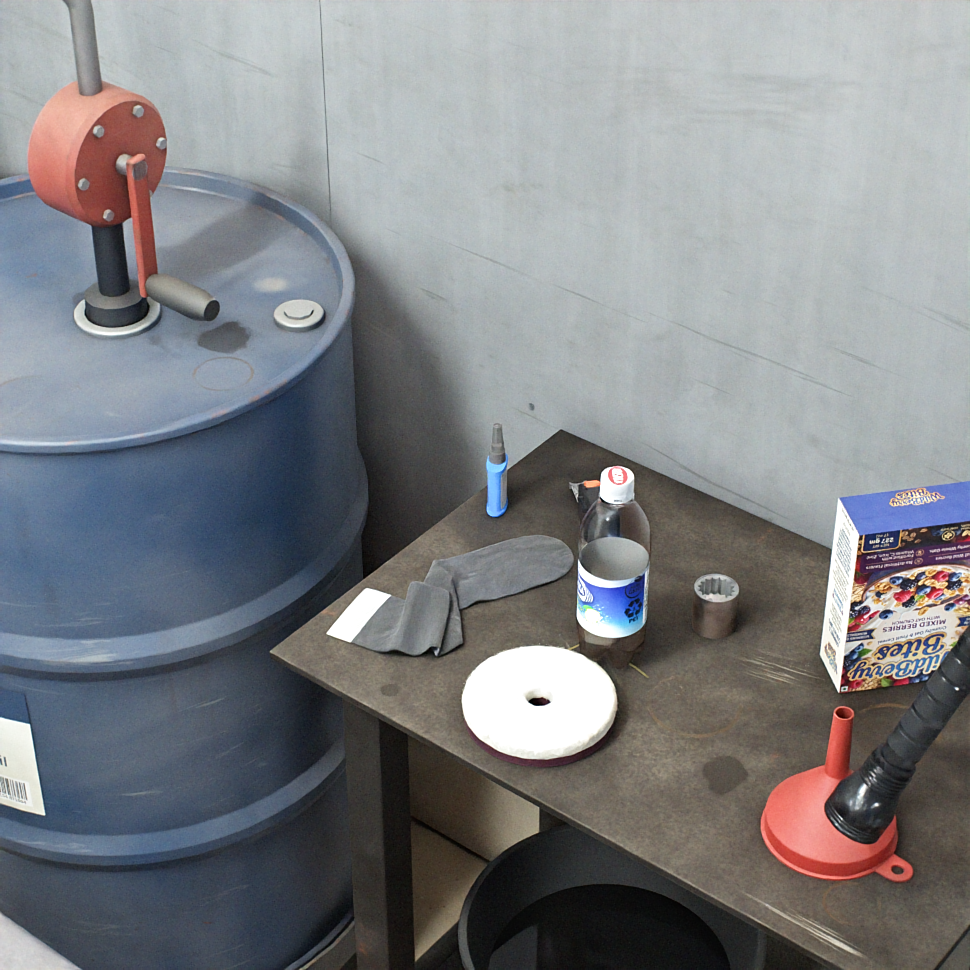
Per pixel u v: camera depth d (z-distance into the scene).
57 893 2.591
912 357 2.175
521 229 2.435
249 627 2.395
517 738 2.092
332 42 2.483
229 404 2.236
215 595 2.357
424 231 2.537
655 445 2.465
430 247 2.544
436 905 3.025
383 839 2.368
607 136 2.289
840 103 2.083
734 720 2.148
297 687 2.519
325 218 2.638
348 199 2.594
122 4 2.686
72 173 2.220
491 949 2.600
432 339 2.619
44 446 2.184
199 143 2.721
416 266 2.575
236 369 2.323
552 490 2.451
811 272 2.204
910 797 2.063
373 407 2.753
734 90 2.155
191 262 2.498
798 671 2.206
